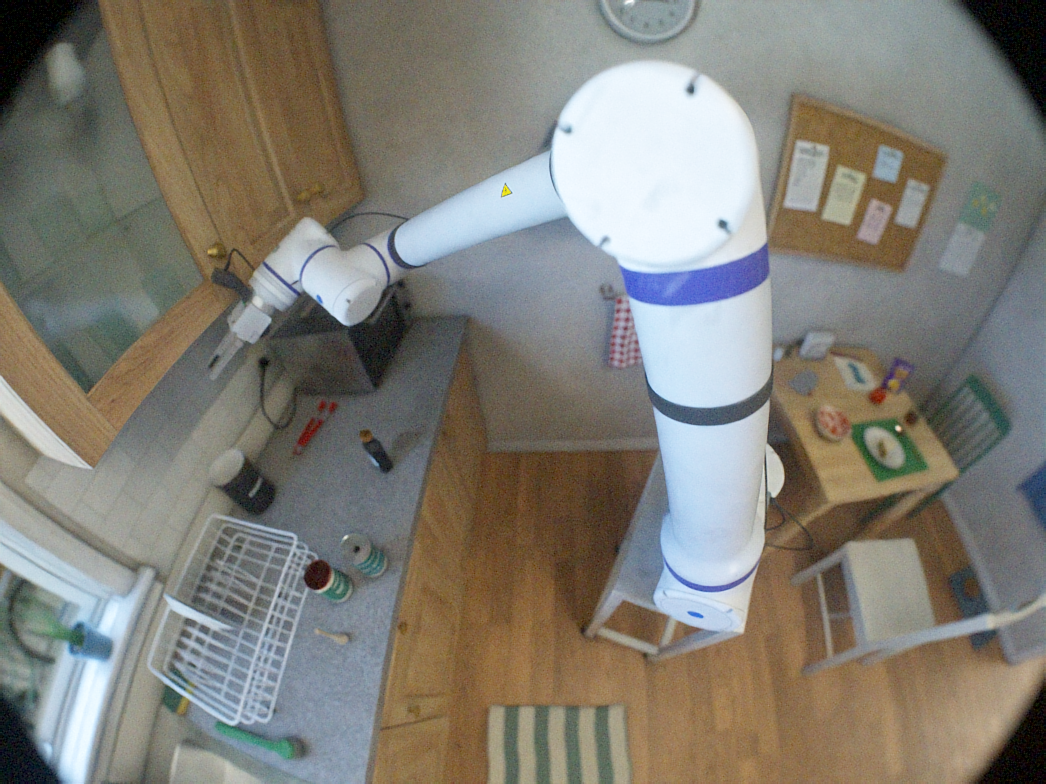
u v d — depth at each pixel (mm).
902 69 480
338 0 575
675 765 876
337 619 631
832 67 579
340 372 1057
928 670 774
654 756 918
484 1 618
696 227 167
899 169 723
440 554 1102
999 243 730
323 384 1101
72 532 358
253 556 730
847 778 614
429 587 995
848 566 959
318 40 627
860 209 880
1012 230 653
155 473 595
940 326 1151
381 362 1151
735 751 860
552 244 1181
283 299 554
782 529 1130
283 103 587
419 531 937
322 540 767
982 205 660
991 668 587
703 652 1183
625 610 1369
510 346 1524
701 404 261
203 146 414
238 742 410
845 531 1411
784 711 919
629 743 972
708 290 203
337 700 509
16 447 261
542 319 1415
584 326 1427
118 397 330
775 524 1531
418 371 1186
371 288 562
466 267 1262
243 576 668
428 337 1324
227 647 541
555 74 773
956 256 868
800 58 595
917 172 701
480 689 1181
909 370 1017
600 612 893
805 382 1199
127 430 525
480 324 1448
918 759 514
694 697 1058
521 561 1580
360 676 547
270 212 638
